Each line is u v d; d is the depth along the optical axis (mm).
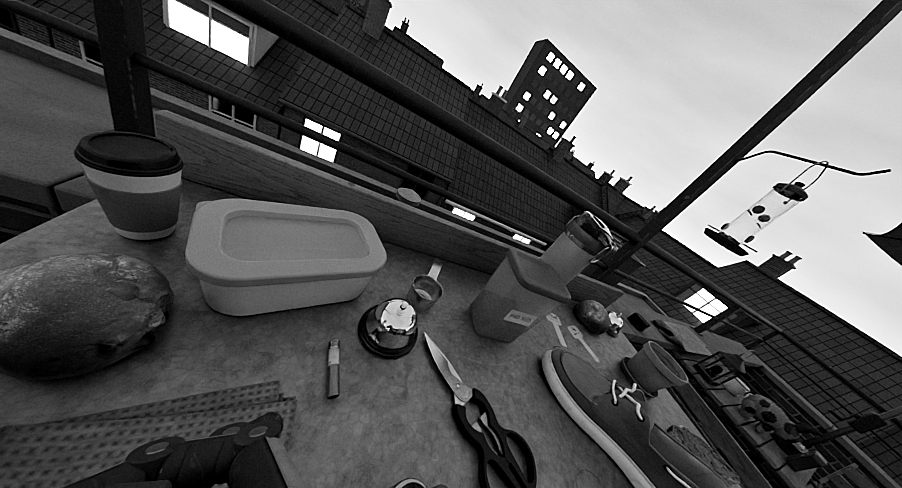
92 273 160
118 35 348
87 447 133
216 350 210
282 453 91
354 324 301
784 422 964
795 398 1931
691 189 812
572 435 341
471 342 380
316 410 216
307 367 238
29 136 344
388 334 280
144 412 157
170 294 205
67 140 374
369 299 342
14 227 354
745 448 2091
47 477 118
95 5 323
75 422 136
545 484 269
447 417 272
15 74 1227
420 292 408
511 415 316
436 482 220
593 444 348
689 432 475
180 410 167
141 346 177
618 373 537
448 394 294
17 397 136
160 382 177
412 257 472
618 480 321
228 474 89
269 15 372
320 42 405
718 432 773
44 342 135
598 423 347
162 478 81
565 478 286
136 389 168
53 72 1390
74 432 133
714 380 1137
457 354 348
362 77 448
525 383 372
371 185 2338
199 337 211
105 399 156
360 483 194
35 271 143
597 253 431
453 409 277
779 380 2039
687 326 1708
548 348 473
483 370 350
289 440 184
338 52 418
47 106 399
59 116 398
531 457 273
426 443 241
